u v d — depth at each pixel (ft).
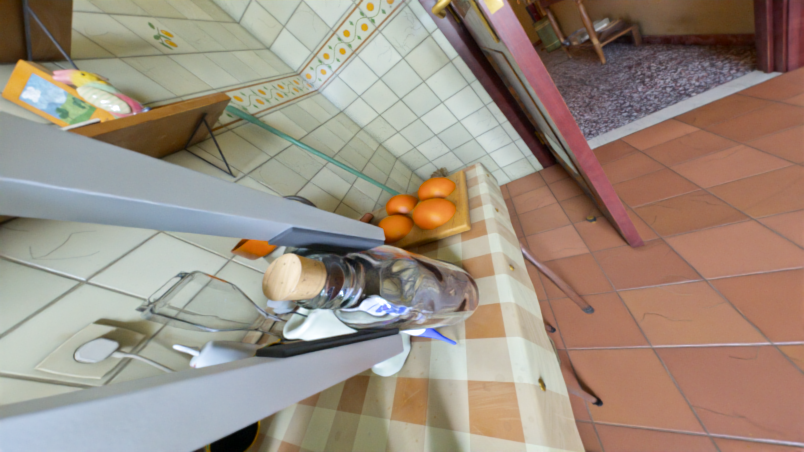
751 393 1.668
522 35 1.453
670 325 2.149
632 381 2.039
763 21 3.054
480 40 2.726
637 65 5.622
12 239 1.253
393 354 0.210
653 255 2.622
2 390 1.038
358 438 0.685
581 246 3.188
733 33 4.138
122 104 1.441
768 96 3.165
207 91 2.598
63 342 1.203
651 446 1.751
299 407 0.906
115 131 1.264
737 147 2.926
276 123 3.089
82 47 1.954
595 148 4.406
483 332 0.693
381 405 0.716
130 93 2.031
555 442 0.486
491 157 4.847
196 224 0.183
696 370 1.881
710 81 3.947
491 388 0.580
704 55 4.495
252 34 3.737
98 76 1.423
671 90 4.337
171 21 2.743
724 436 1.613
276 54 3.907
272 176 2.615
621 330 2.324
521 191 4.771
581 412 2.084
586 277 2.868
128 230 1.583
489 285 0.799
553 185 4.353
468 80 3.833
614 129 4.482
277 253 1.586
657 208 2.962
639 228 2.916
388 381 0.761
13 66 1.603
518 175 5.086
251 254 1.519
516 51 1.517
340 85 4.151
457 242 1.064
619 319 2.394
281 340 1.127
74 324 1.252
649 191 3.183
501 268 0.823
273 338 1.435
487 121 4.297
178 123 1.661
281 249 1.581
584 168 2.081
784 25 2.944
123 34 2.258
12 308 1.153
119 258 1.493
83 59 1.921
